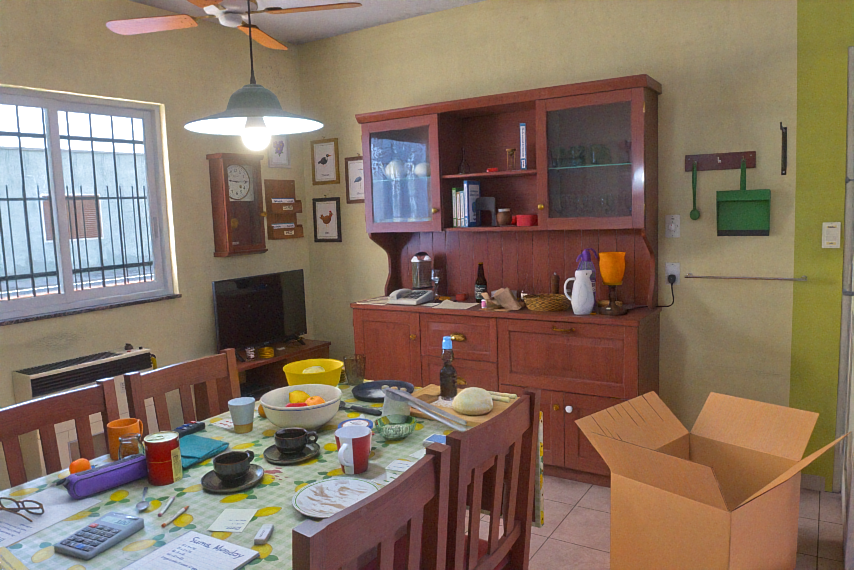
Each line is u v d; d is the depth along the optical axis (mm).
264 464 1623
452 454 1300
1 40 2797
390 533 1087
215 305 3582
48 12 2967
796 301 2923
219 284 3598
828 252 2830
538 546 2589
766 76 2881
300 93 4424
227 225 3770
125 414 3180
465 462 1314
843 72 2715
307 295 4557
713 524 1992
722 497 1916
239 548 1196
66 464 2927
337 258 4414
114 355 3176
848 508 2243
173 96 3573
